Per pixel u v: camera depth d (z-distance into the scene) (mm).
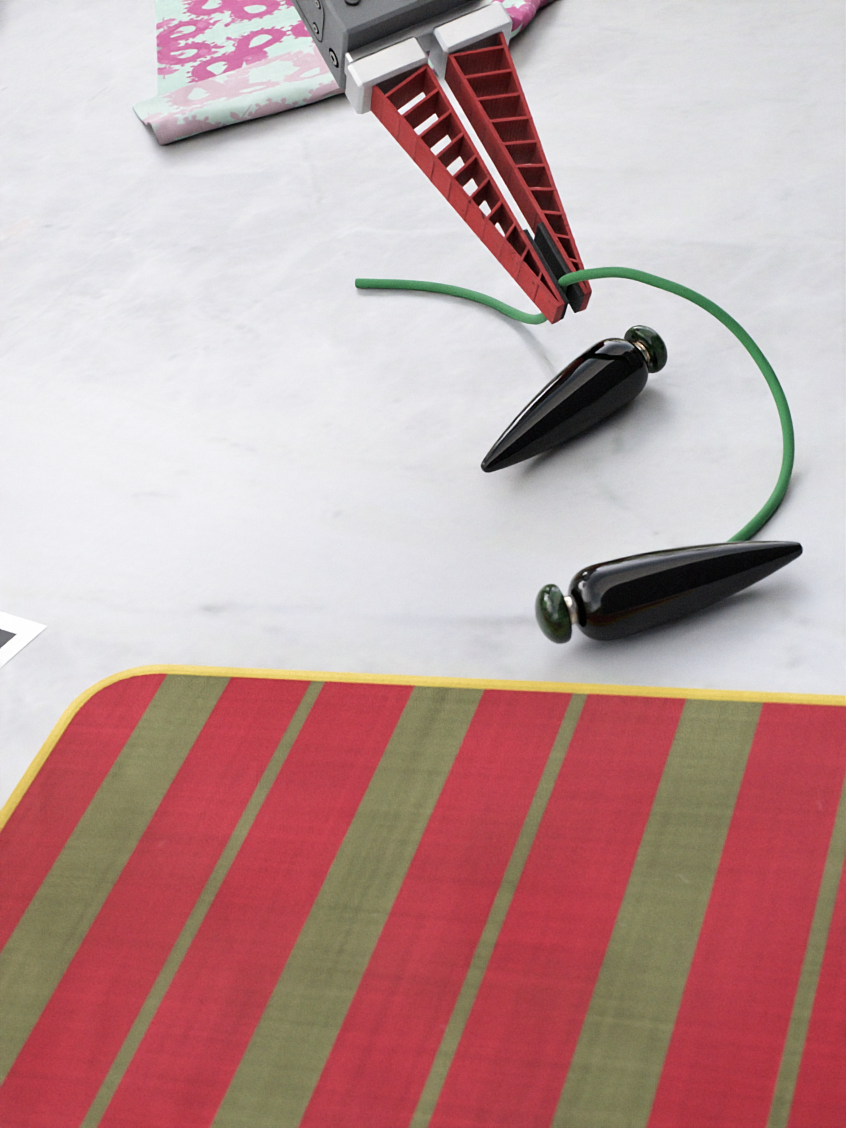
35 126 1092
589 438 754
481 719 638
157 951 586
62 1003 578
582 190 910
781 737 605
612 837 586
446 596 696
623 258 855
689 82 975
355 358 834
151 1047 558
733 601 664
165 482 788
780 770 594
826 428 730
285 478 774
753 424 740
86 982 582
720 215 867
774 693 620
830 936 541
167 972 579
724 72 976
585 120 965
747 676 634
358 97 787
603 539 704
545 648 664
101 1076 553
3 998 584
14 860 629
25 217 1004
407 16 785
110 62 1143
